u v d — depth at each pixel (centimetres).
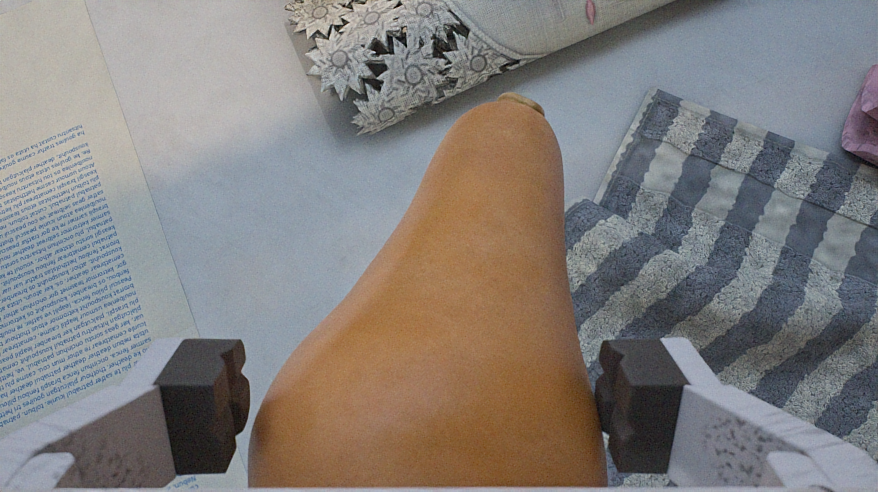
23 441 8.3
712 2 38.2
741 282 30.8
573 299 33.3
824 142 35.6
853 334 30.8
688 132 36.0
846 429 31.1
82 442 8.7
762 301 30.7
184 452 10.3
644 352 10.8
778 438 8.6
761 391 31.7
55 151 39.3
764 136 35.5
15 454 8.1
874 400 31.0
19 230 38.2
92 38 41.0
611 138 36.7
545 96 37.6
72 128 39.6
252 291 36.2
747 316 30.6
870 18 37.2
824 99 36.2
